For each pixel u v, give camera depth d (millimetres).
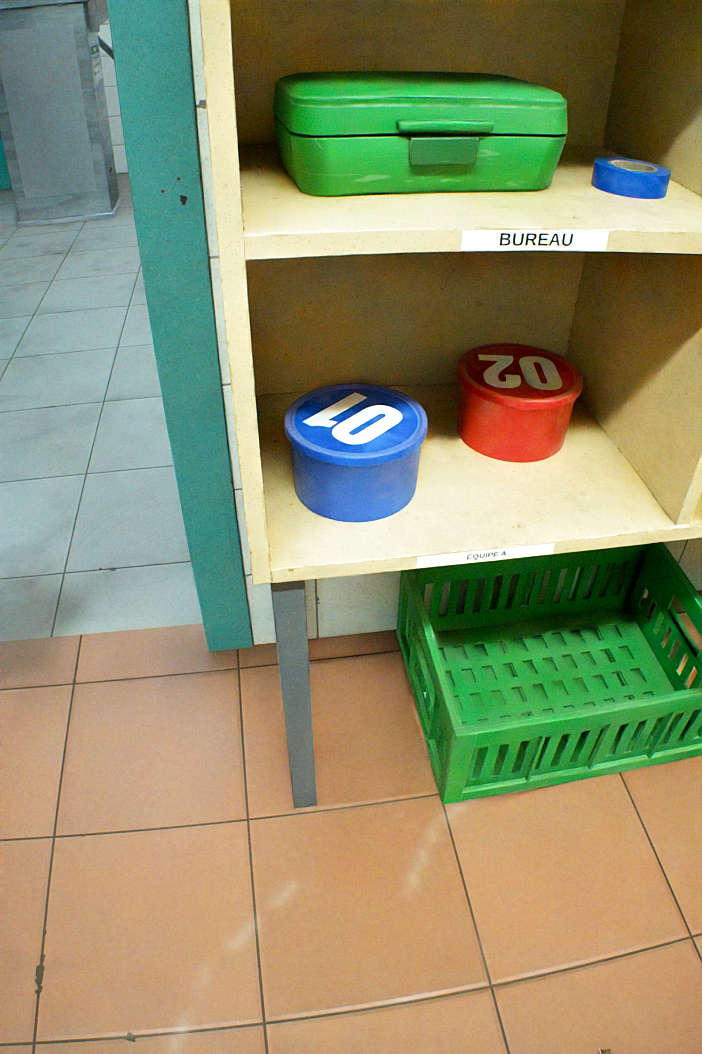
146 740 958
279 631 666
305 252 428
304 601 645
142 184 645
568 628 1108
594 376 777
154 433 1553
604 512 659
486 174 492
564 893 798
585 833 858
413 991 713
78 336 1947
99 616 1134
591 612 1135
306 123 446
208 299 733
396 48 600
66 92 2525
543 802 893
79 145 2665
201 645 1093
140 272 2337
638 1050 656
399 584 1060
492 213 462
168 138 622
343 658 1079
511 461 716
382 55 603
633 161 543
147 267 699
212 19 335
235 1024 682
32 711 986
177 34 565
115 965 723
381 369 819
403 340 800
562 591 1091
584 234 446
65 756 932
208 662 1068
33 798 880
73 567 1221
